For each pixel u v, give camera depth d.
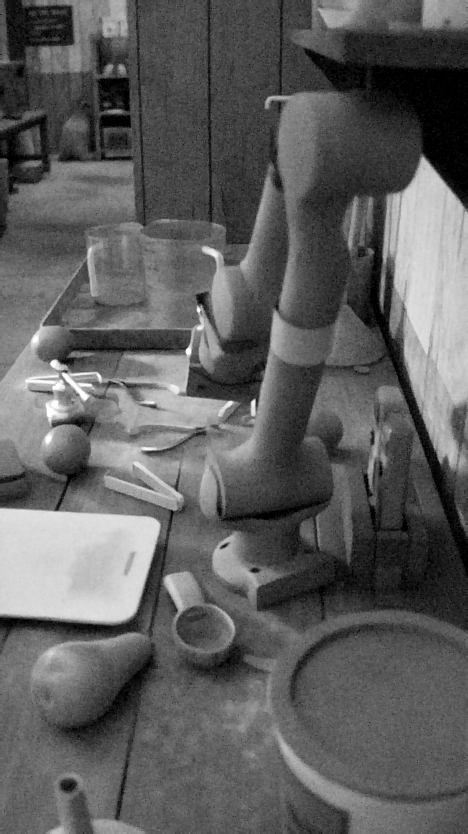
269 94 1.701
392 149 0.467
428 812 0.421
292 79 1.685
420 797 0.405
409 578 0.764
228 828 0.533
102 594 0.732
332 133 0.452
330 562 0.765
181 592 0.717
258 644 0.701
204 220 1.839
